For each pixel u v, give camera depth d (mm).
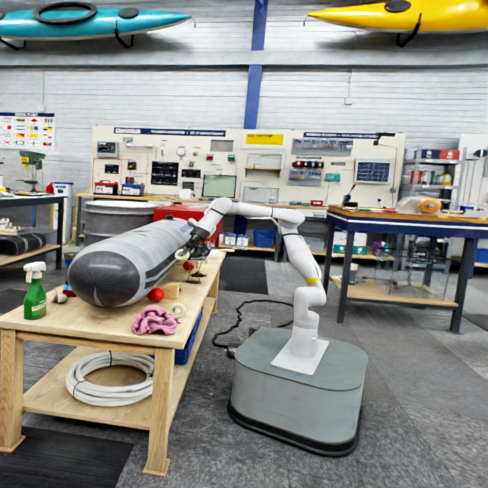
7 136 5777
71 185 5259
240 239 4700
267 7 4977
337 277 3044
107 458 1232
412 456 1338
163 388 1147
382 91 4866
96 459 1226
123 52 5193
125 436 1339
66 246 4974
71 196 5288
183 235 1928
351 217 2444
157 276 1333
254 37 4903
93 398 1318
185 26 5186
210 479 1169
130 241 1361
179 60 5081
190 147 5034
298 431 1320
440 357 2114
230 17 5079
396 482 1231
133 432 1363
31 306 1207
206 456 1260
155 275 1305
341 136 4713
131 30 4773
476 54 4508
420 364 2014
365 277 3043
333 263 4691
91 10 4772
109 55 5229
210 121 5261
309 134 4772
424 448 1382
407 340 2338
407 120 4855
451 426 1518
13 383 1232
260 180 4928
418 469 1292
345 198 4487
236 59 4960
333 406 1272
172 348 1136
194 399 1595
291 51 4839
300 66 4927
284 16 4969
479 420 1582
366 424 1475
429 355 2133
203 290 1639
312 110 5029
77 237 4990
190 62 5060
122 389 1334
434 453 1368
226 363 1933
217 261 2266
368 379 1828
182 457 1250
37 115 5663
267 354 1510
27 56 5424
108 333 1142
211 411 1514
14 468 1191
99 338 1148
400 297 2582
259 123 5161
